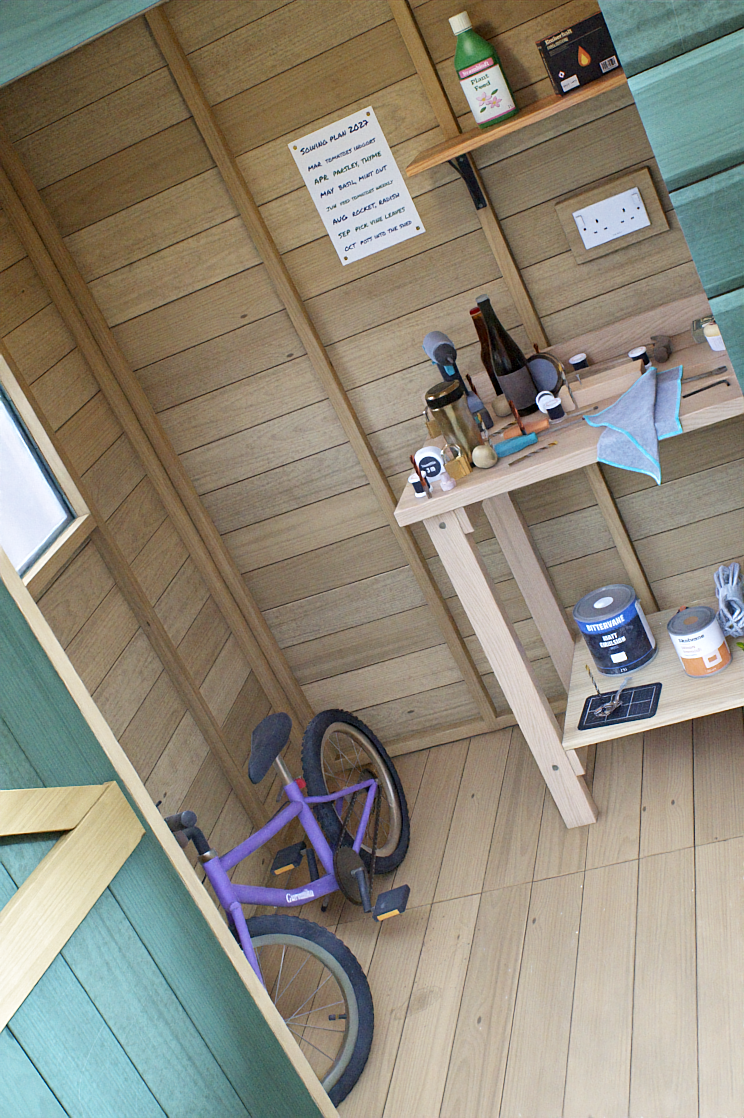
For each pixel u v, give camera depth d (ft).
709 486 10.387
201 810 10.341
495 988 8.792
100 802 5.788
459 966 9.140
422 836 10.720
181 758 10.307
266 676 11.783
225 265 10.430
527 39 9.246
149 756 9.920
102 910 5.751
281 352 10.654
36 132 10.281
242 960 6.595
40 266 10.519
